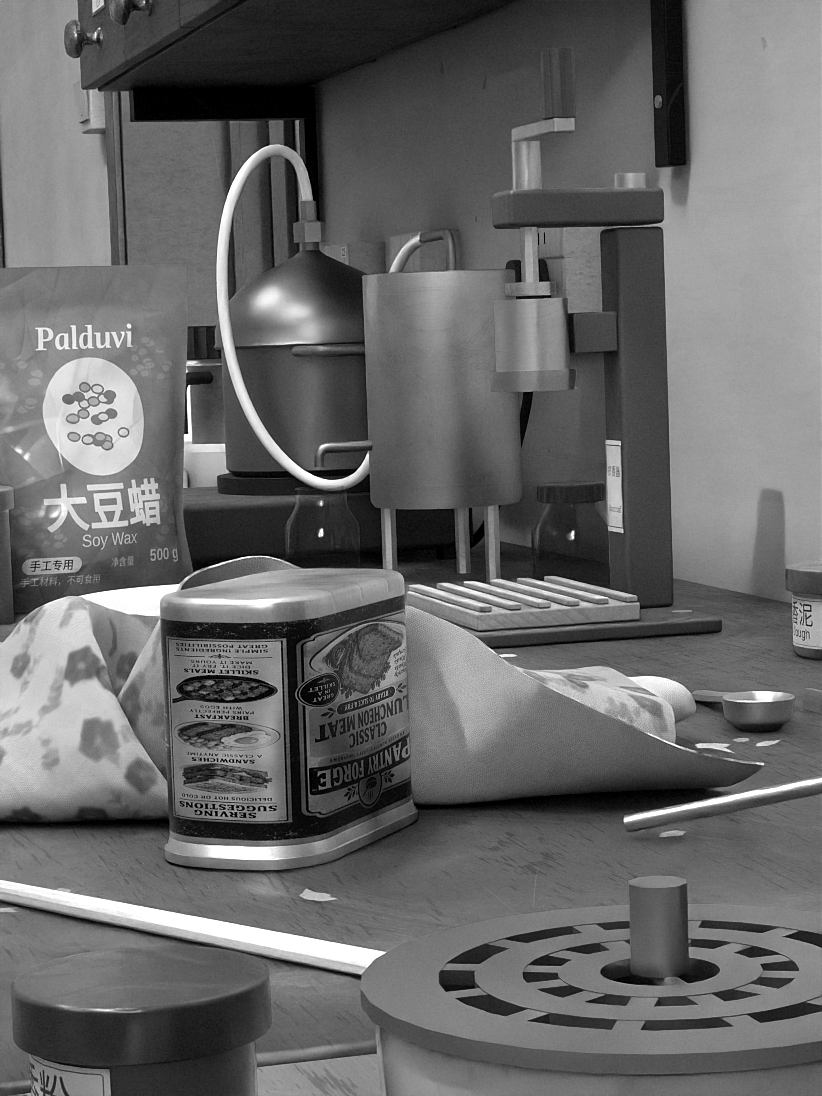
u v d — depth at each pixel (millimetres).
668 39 1594
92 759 867
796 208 1463
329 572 863
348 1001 634
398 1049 412
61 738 873
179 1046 485
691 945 452
